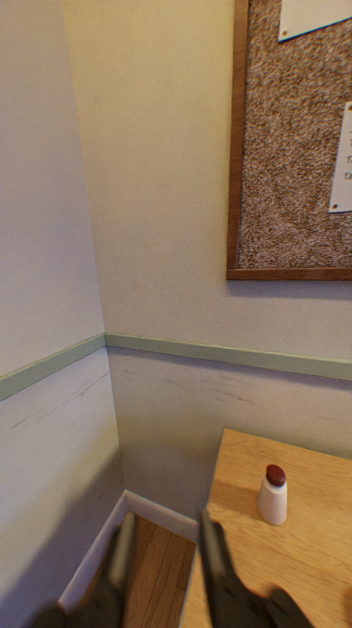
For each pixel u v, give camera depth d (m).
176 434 0.794
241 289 0.566
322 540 0.387
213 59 0.460
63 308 0.616
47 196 0.547
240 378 0.636
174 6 0.461
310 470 0.520
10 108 0.454
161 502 0.936
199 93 0.486
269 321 0.561
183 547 0.887
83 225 0.663
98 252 0.708
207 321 0.627
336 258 0.460
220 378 0.661
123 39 0.514
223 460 0.552
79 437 0.711
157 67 0.503
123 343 0.750
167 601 0.744
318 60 0.392
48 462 0.605
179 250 0.602
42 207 0.536
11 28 0.445
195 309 0.631
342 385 0.535
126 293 0.710
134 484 0.976
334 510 0.434
